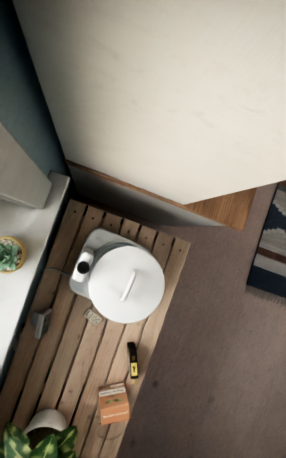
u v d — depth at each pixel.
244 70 0.208
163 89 0.271
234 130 0.299
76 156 0.675
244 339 1.668
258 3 0.152
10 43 0.291
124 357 0.949
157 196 0.781
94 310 0.935
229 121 0.285
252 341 1.675
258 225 1.680
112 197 1.167
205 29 0.183
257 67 0.200
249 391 1.673
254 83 0.217
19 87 0.356
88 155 0.625
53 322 0.917
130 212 1.495
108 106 0.349
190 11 0.174
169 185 0.633
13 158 0.374
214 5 0.164
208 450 1.639
